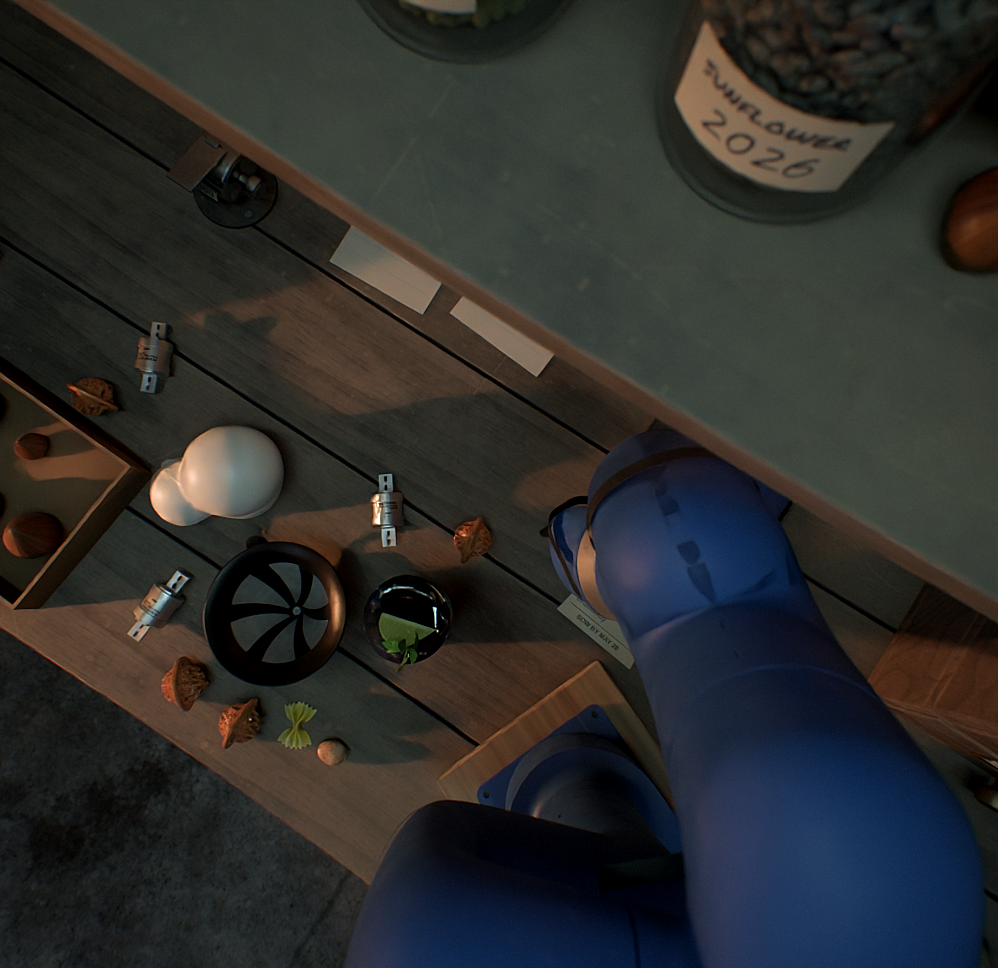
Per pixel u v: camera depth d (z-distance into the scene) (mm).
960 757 736
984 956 715
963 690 613
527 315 300
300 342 797
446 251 303
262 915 1497
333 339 797
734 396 294
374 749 741
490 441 781
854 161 255
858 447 291
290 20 317
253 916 1497
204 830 1518
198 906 1501
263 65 314
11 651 1568
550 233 304
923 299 298
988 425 291
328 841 731
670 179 306
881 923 226
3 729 1549
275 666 681
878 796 232
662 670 332
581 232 304
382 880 309
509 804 663
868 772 236
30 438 760
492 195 306
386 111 311
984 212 276
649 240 303
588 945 268
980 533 286
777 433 292
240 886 1504
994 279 299
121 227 816
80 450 780
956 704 610
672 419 304
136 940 1495
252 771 740
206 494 708
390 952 268
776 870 234
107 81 837
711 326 298
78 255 812
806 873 231
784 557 350
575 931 271
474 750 729
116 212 818
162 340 773
